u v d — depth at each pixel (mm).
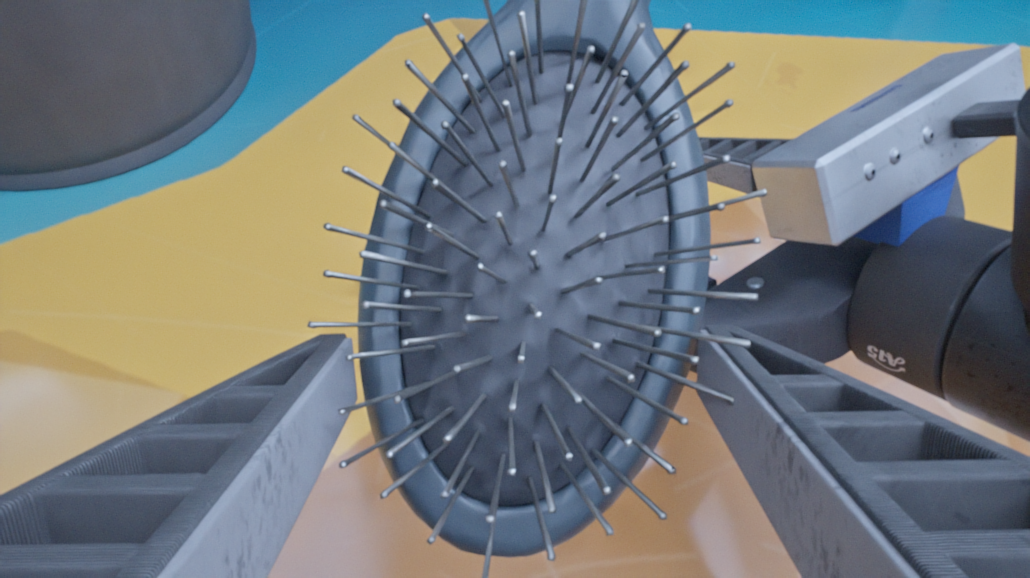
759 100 528
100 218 414
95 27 354
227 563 66
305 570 318
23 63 348
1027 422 187
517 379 107
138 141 423
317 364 102
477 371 108
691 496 353
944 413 393
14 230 404
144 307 384
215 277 399
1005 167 511
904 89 211
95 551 58
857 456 79
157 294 390
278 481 80
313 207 433
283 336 382
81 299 384
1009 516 67
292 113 476
